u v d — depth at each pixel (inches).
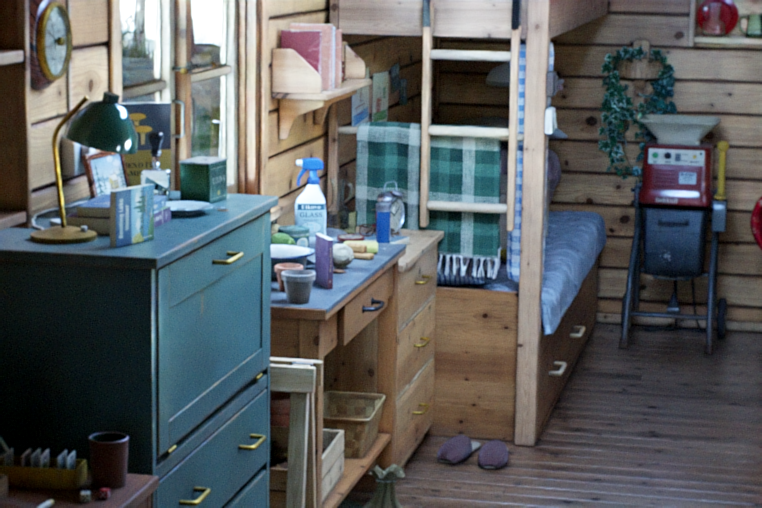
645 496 223.75
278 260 187.57
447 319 245.80
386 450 214.97
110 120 133.13
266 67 213.67
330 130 244.01
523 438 244.31
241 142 212.43
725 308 314.32
